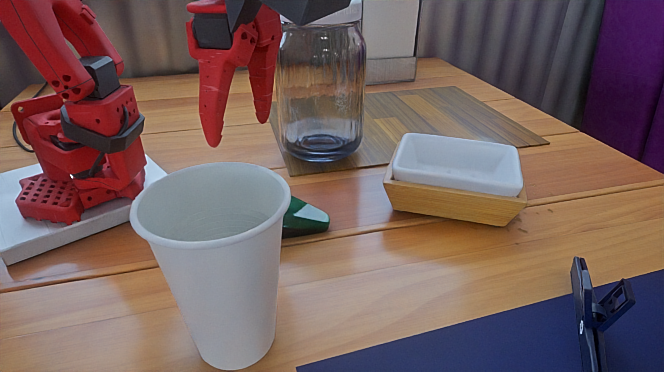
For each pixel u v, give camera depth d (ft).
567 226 1.277
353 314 0.980
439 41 3.079
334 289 1.049
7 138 1.821
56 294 1.034
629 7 2.943
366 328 0.945
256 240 0.674
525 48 3.255
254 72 1.127
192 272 0.669
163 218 0.792
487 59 3.251
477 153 1.408
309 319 0.967
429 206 1.278
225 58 0.938
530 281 1.074
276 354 0.886
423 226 1.276
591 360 0.795
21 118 1.268
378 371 0.851
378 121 1.971
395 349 0.896
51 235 1.159
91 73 1.050
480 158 1.407
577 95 3.614
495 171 1.389
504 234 1.242
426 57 3.084
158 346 0.904
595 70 3.363
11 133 1.866
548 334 0.931
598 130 3.495
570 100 3.636
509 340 0.917
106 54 1.128
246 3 0.861
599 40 3.257
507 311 0.987
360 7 1.394
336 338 0.921
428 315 0.977
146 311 0.987
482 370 0.854
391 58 2.429
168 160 1.647
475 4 2.995
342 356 0.881
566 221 1.299
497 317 0.972
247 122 1.981
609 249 1.184
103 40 1.127
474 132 1.862
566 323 0.957
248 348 0.822
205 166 0.830
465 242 1.210
